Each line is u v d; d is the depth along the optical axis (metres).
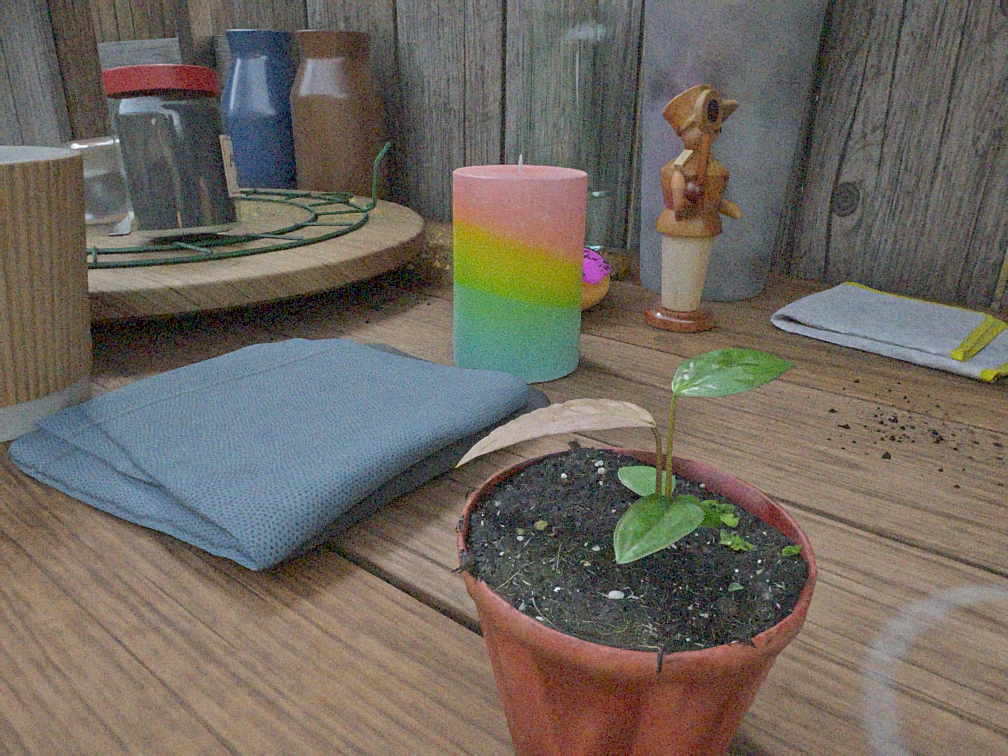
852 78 0.517
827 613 0.201
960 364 0.372
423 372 0.322
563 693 0.122
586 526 0.146
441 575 0.215
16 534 0.230
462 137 0.751
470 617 0.200
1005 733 0.163
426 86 0.760
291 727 0.162
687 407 0.333
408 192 0.822
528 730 0.137
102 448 0.263
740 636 0.111
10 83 0.919
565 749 0.131
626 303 0.496
